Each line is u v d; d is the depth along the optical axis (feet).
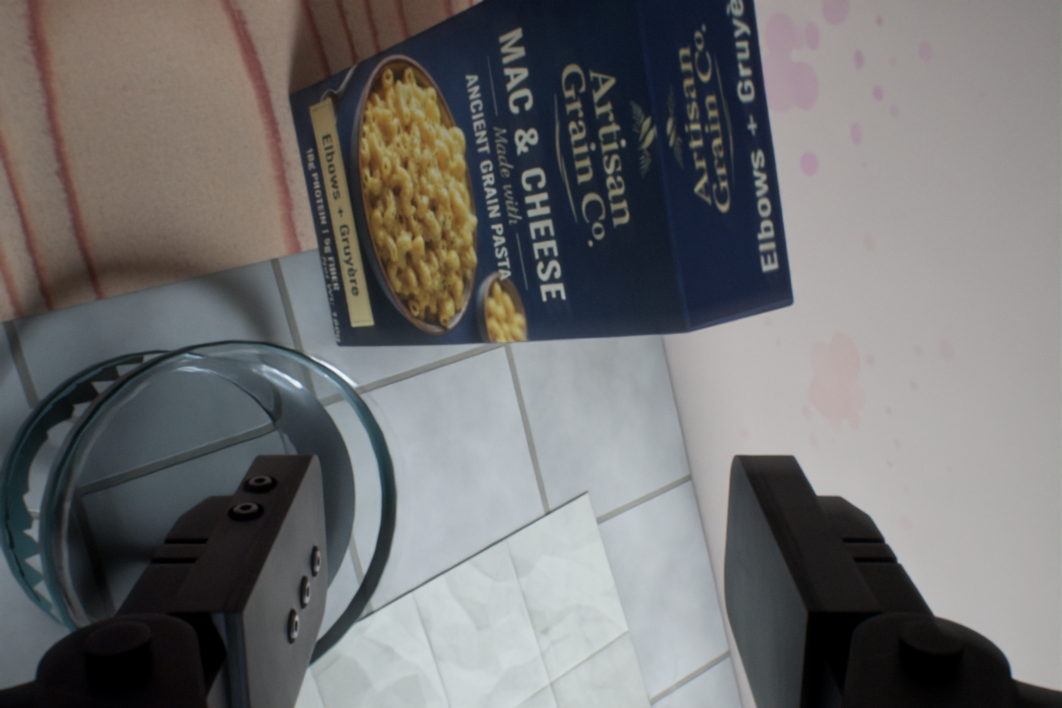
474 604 1.632
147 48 1.358
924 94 1.364
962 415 1.448
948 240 1.392
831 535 0.364
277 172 1.453
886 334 1.504
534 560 1.697
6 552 1.188
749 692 1.948
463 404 1.625
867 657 0.294
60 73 1.301
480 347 1.643
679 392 1.869
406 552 1.569
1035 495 1.400
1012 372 1.375
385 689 1.546
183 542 0.389
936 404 1.474
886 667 0.290
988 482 1.447
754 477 0.405
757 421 1.742
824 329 1.585
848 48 1.429
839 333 1.566
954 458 1.476
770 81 1.539
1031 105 1.266
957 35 1.311
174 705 0.276
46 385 1.294
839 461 1.633
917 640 0.294
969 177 1.347
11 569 1.205
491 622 1.650
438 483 1.600
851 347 1.557
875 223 1.469
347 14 1.513
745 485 0.410
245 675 0.328
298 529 0.397
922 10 1.337
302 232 1.473
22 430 1.200
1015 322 1.354
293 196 1.466
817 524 0.371
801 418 1.668
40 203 1.287
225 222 1.412
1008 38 1.266
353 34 1.518
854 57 1.425
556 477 1.726
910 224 1.428
